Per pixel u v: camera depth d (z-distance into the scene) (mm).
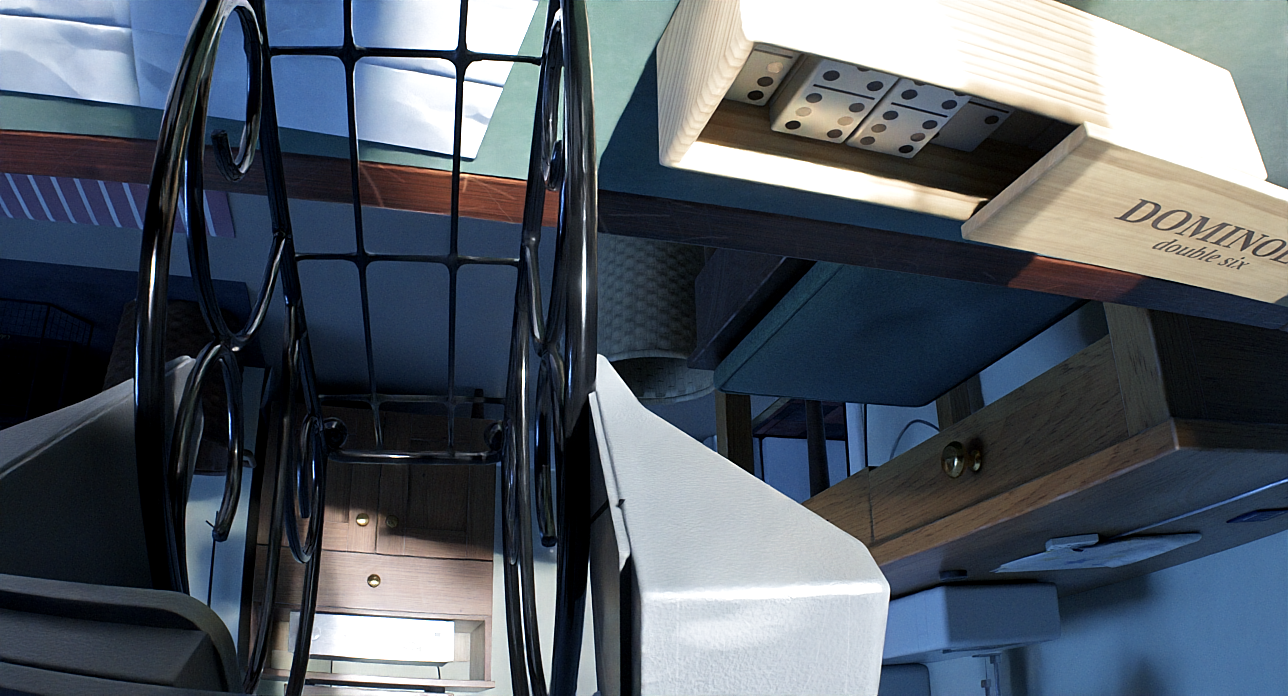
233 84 284
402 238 1801
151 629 66
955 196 287
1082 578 1144
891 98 256
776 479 2954
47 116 289
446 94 296
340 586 2216
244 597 2218
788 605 74
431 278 1961
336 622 2209
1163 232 284
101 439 114
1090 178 255
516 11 261
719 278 1154
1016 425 791
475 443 2457
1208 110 264
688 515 88
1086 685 1282
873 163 281
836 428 2976
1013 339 1032
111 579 114
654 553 80
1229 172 255
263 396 2357
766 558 79
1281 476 676
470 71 286
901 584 1071
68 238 1737
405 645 2237
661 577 76
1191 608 1107
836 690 77
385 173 337
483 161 333
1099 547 849
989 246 398
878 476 1017
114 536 116
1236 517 831
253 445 2301
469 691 2504
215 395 1951
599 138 322
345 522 2288
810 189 272
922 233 387
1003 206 270
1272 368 676
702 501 91
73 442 107
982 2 242
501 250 1857
